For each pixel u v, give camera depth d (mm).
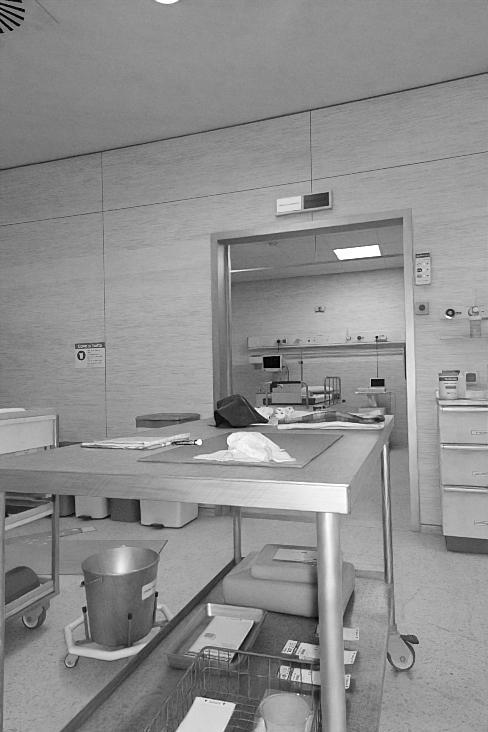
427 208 3446
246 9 2733
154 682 1265
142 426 3665
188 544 3246
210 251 3971
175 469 791
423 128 3463
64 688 1763
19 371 4575
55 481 808
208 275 3974
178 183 4072
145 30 2878
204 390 3972
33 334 4529
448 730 1528
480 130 3348
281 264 7290
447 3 2737
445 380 3043
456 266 3380
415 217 3470
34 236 4538
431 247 3433
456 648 1973
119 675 1260
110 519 3882
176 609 2332
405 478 5251
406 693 1700
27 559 3029
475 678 1782
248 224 3870
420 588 2522
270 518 3809
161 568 2842
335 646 680
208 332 3968
